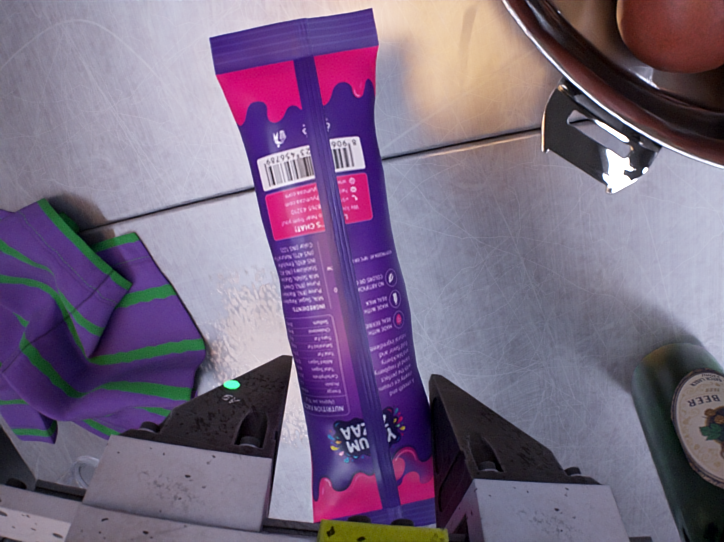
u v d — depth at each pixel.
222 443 0.127
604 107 0.184
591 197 0.254
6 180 0.313
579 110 0.194
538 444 0.153
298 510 0.391
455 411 0.166
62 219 0.292
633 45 0.185
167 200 0.298
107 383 0.318
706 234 0.251
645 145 0.195
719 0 0.154
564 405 0.308
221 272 0.311
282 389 0.161
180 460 0.117
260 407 0.148
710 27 0.160
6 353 0.339
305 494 0.382
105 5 0.255
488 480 0.129
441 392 0.178
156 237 0.310
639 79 0.222
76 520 0.098
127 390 0.310
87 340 0.327
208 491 0.112
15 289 0.330
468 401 0.175
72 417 0.305
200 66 0.261
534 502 0.125
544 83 0.236
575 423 0.312
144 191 0.298
